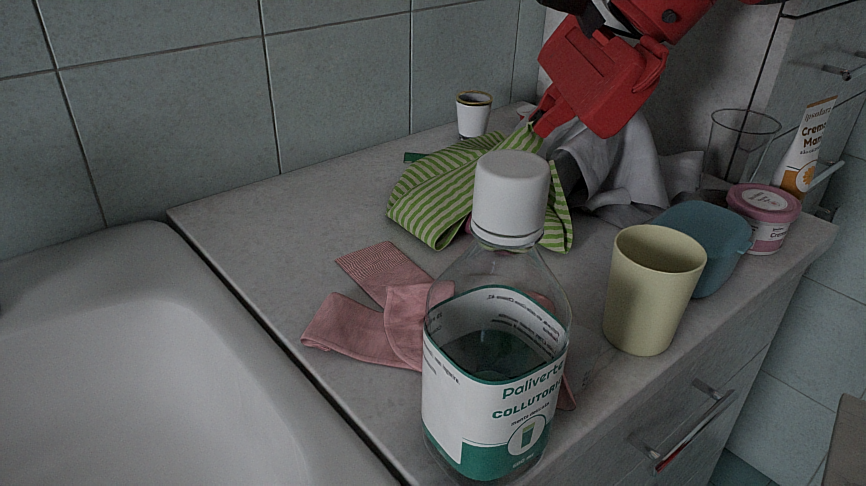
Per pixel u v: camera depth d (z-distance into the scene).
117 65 0.569
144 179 0.634
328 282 0.560
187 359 0.555
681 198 0.712
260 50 0.653
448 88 0.857
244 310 0.524
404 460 0.402
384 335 0.498
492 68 0.896
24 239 0.584
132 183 0.628
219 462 0.528
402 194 0.675
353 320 0.507
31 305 0.522
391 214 0.633
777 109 0.747
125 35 0.562
